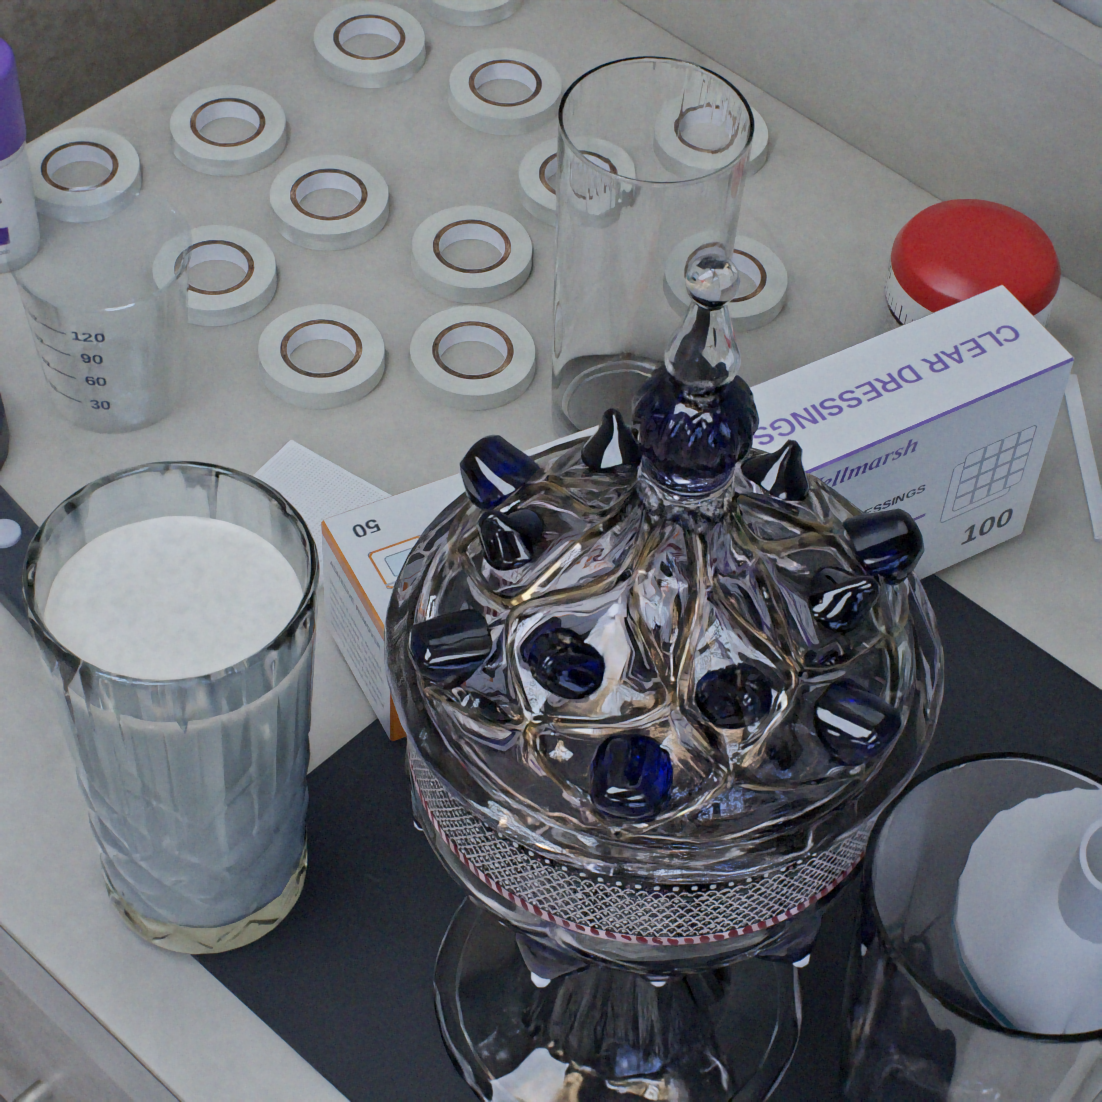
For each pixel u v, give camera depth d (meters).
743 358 0.917
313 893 0.752
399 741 0.791
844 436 0.764
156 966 0.738
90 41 1.049
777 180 0.983
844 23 0.962
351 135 0.989
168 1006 0.729
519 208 0.965
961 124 0.947
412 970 0.736
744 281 0.944
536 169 0.968
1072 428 0.898
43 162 0.957
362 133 0.990
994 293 0.809
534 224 0.959
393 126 0.994
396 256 0.944
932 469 0.793
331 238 0.940
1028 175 0.937
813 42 0.981
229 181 0.968
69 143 0.965
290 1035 0.720
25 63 1.027
